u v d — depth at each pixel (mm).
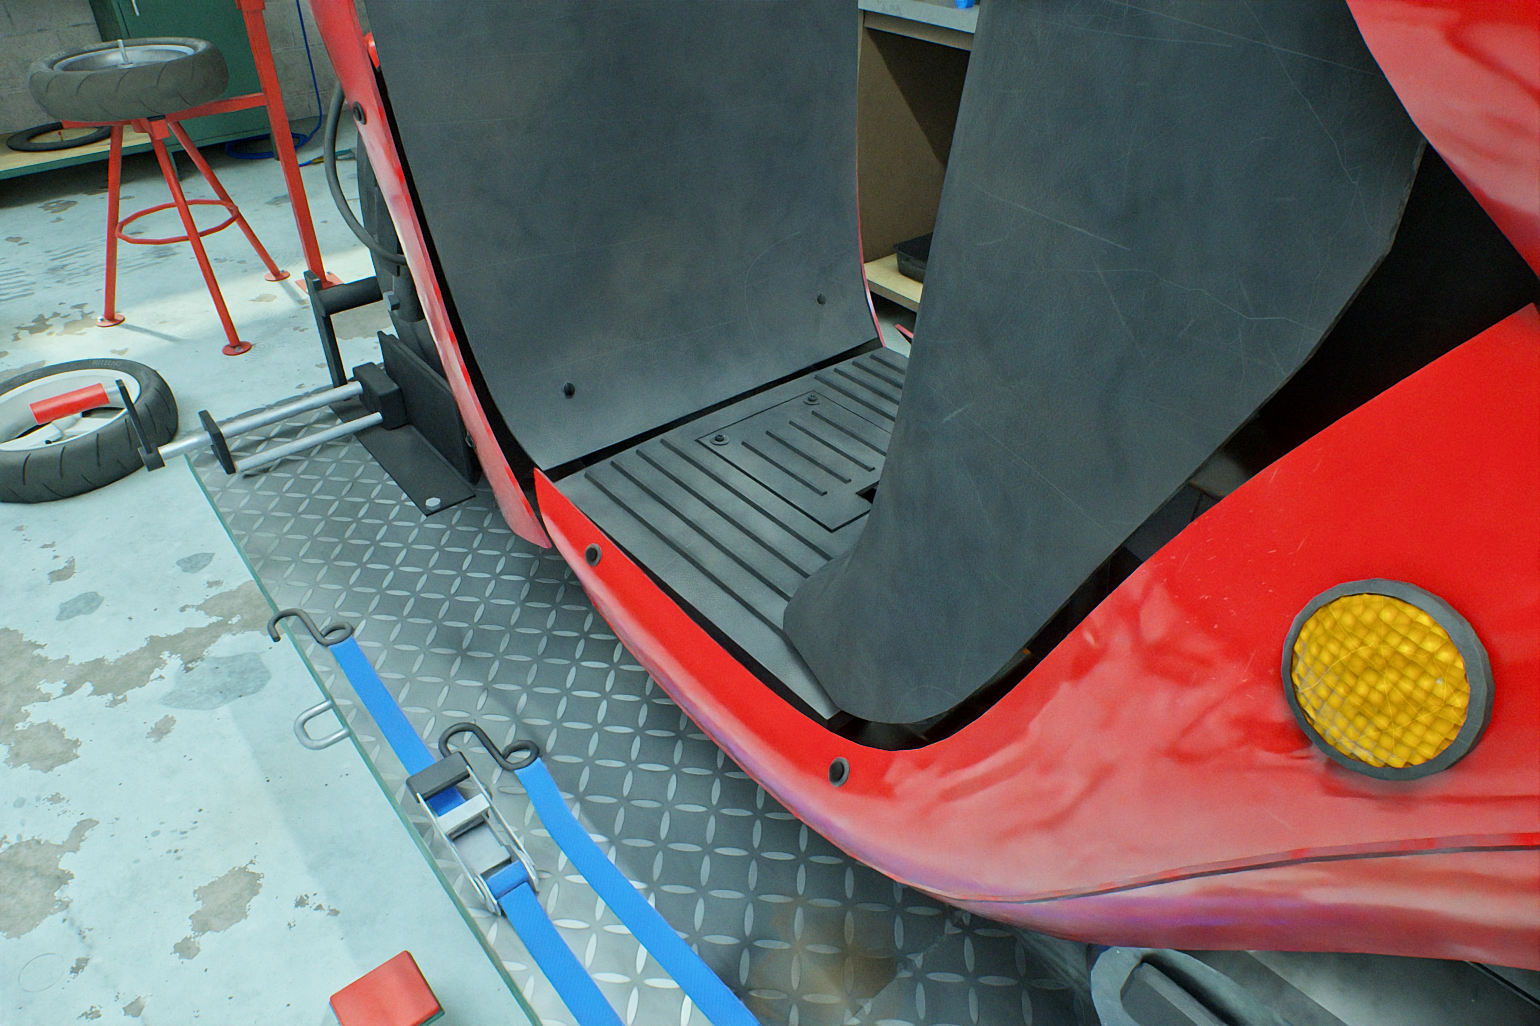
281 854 1332
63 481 1947
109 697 1553
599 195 665
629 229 692
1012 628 360
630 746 832
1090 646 312
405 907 1275
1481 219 245
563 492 666
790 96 739
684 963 674
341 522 1074
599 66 619
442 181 595
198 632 1682
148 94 2155
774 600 573
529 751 825
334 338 1222
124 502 1985
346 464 1166
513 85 592
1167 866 285
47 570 1804
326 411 1264
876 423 737
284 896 1280
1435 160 246
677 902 714
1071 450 316
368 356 2519
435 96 571
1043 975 672
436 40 556
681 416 738
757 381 780
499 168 613
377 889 1295
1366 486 224
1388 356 285
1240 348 255
